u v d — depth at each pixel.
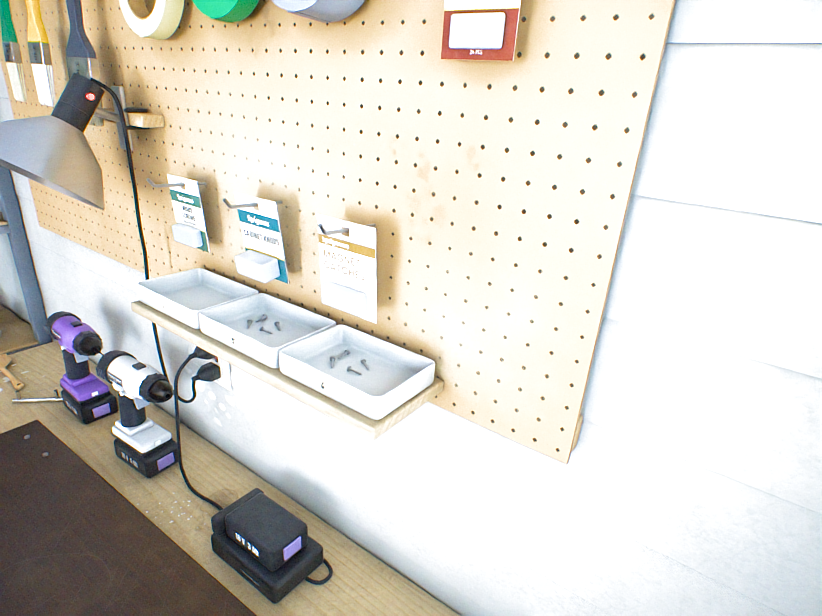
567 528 0.587
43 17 0.910
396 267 0.592
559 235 0.466
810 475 0.423
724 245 0.413
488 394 0.567
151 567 0.702
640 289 0.460
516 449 0.596
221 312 0.687
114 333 1.198
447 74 0.485
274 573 0.740
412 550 0.766
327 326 0.646
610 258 0.445
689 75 0.394
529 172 0.465
